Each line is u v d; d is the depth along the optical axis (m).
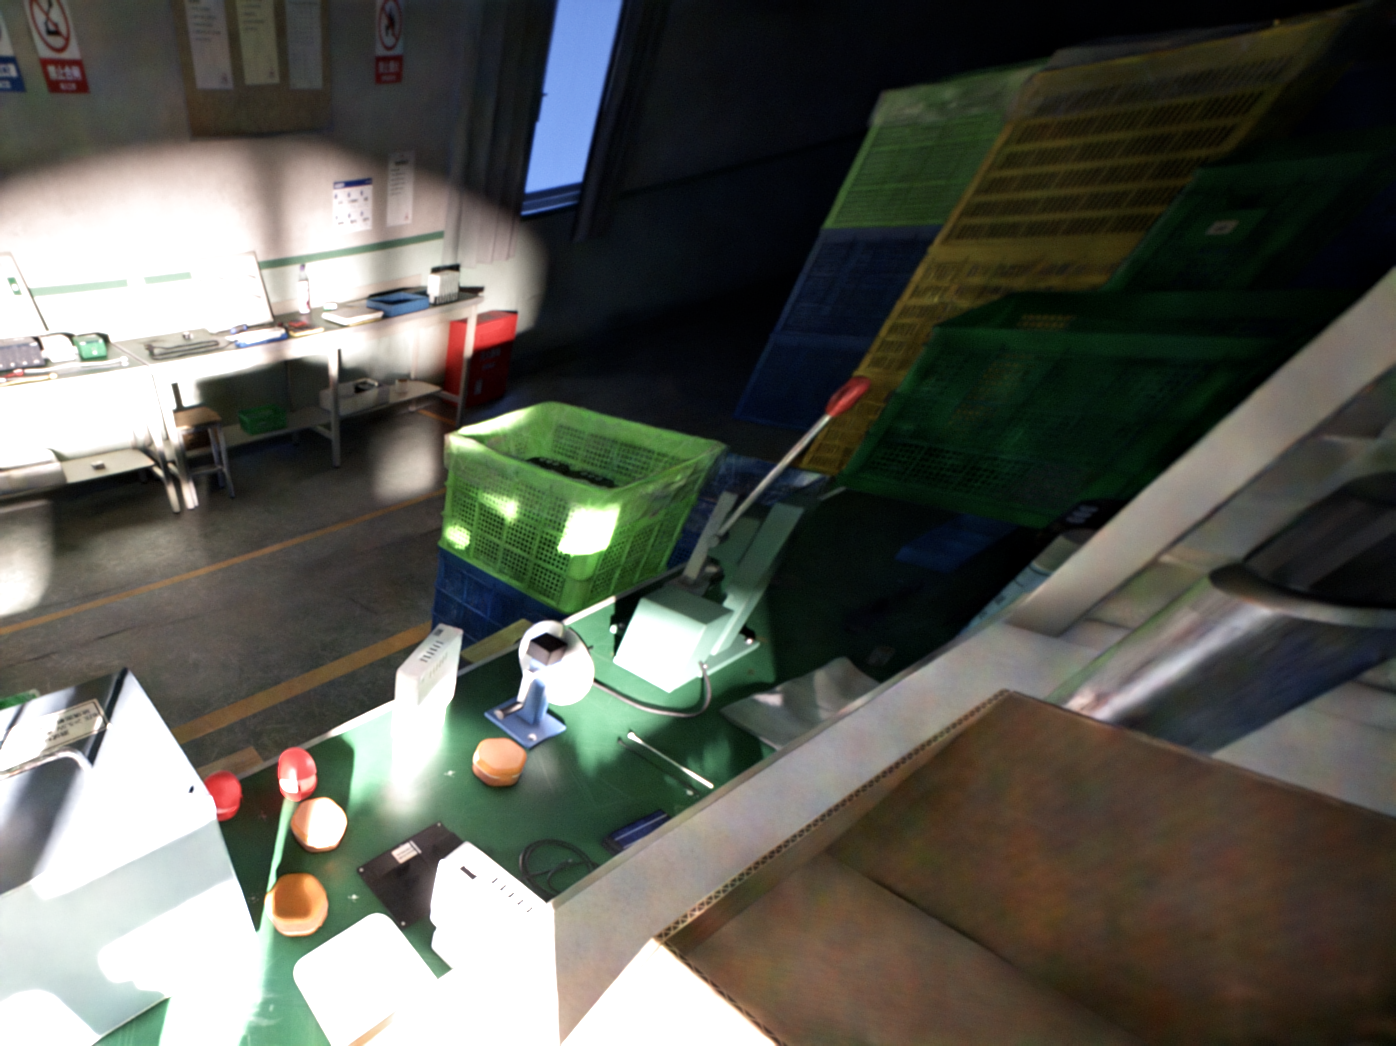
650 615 1.077
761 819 0.470
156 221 3.338
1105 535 0.558
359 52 3.429
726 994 0.222
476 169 4.006
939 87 3.071
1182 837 0.307
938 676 0.576
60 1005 0.623
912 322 2.989
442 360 4.752
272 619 2.754
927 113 3.125
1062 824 0.335
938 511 1.514
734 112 4.951
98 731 0.617
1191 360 1.765
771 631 1.225
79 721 0.629
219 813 0.910
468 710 1.107
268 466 4.154
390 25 3.440
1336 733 0.505
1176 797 0.302
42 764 0.543
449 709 1.112
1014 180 2.691
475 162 3.991
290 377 4.114
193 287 3.584
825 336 3.652
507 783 0.951
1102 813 0.322
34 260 3.175
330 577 3.011
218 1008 0.732
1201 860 0.306
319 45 3.314
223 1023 0.719
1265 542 0.340
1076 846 0.335
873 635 1.193
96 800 0.547
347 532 3.368
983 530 1.424
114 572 3.146
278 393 4.194
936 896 0.397
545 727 1.051
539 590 1.910
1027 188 2.642
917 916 0.406
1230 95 2.309
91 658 2.589
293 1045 0.696
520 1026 0.367
